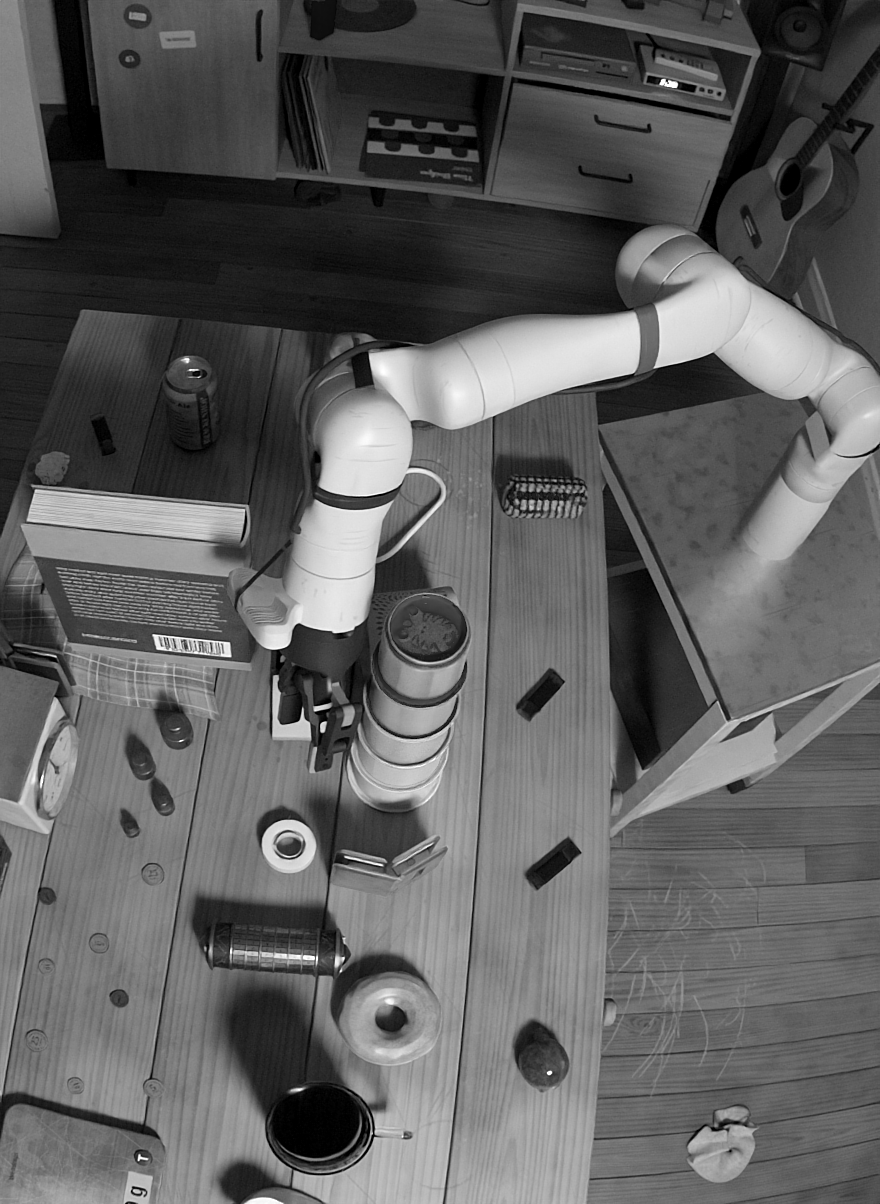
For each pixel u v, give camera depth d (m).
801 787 1.726
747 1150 1.250
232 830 0.965
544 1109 0.781
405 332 2.424
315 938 0.855
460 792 1.001
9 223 2.544
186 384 1.172
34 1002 0.829
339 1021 0.820
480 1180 0.732
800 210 2.157
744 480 1.337
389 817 0.982
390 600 1.094
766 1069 1.366
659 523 1.287
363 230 2.652
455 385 0.724
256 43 2.267
